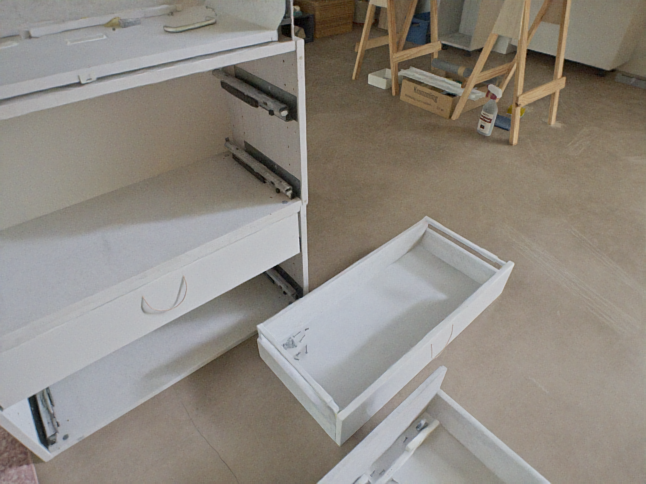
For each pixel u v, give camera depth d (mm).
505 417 1014
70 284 797
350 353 1131
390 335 1178
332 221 1623
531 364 1130
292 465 928
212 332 1190
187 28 727
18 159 873
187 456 941
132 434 978
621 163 1994
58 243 890
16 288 787
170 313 939
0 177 869
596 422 1002
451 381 1092
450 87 2386
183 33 718
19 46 668
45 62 598
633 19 2653
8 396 771
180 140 1099
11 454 928
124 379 1071
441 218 1641
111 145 988
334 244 1517
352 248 1501
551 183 1847
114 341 874
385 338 1170
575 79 2927
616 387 1074
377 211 1675
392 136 2192
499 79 2898
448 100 2309
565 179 1874
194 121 1096
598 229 1592
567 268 1424
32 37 700
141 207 994
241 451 951
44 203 957
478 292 1147
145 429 988
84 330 809
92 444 958
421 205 1709
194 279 933
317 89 2715
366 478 871
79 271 824
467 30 3492
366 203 1718
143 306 876
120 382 1064
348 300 1279
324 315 1233
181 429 989
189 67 666
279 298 1291
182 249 877
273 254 1069
